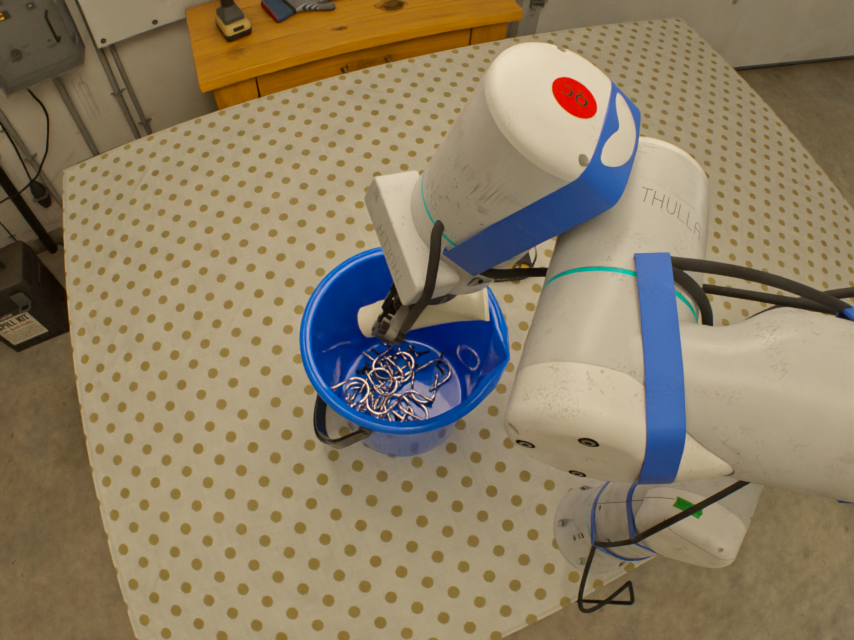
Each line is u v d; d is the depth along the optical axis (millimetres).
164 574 803
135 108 1705
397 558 849
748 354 258
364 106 1284
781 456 251
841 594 1587
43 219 1892
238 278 1056
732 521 491
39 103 1432
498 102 282
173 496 863
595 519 740
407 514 882
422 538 866
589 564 738
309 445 923
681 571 1631
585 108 295
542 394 281
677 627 1547
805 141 2619
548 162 282
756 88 2783
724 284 1122
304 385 969
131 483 865
